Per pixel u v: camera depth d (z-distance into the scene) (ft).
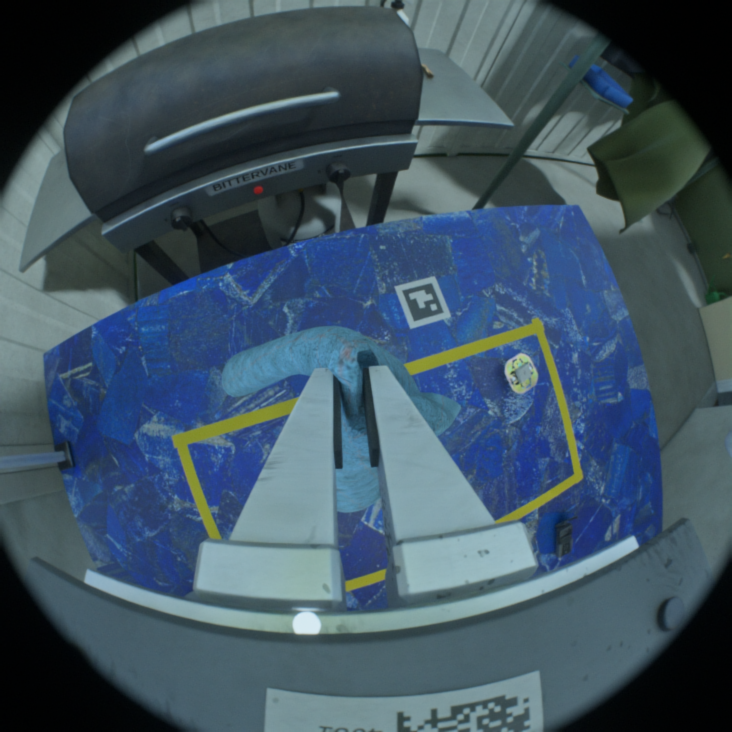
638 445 2.030
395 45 1.158
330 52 1.116
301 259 1.868
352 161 1.820
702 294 6.116
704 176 4.372
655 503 1.993
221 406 1.684
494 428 1.869
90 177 1.058
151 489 1.541
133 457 1.552
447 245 2.014
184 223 1.666
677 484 3.428
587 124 4.132
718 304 4.971
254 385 0.747
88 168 1.000
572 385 1.996
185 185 1.511
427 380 1.857
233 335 1.750
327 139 1.648
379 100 1.442
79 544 3.154
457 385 1.877
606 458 1.961
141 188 1.355
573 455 1.920
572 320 2.077
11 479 0.993
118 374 1.609
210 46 0.897
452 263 1.996
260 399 1.720
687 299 5.806
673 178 2.394
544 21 1.684
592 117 3.866
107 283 3.119
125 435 1.563
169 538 1.507
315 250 1.888
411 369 1.854
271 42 0.980
